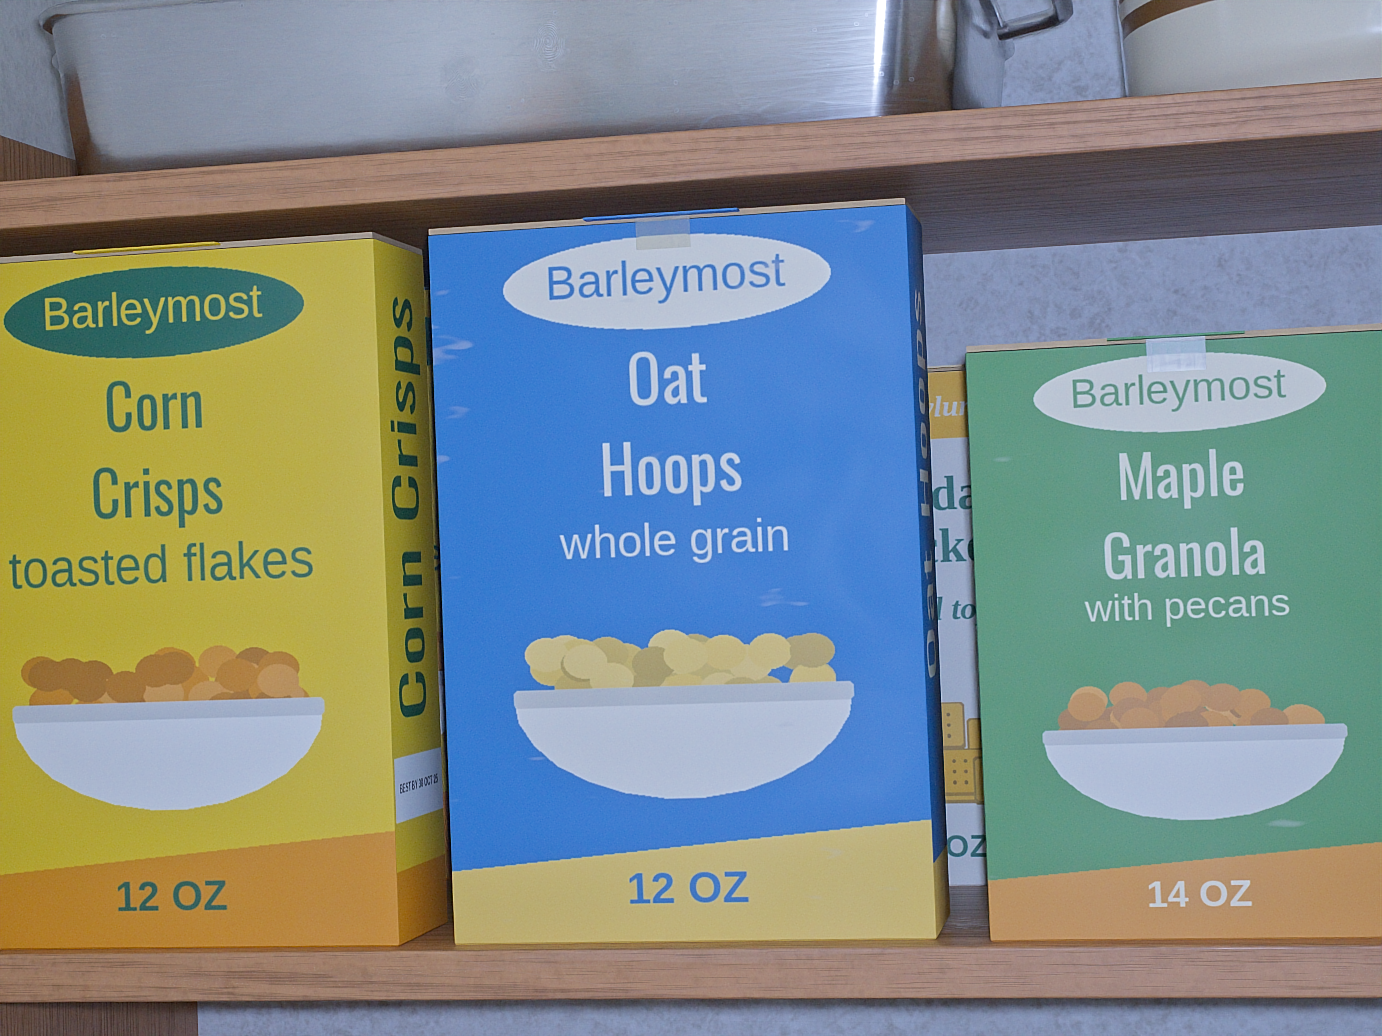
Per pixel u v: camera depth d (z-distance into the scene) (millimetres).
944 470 1142
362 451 1026
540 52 1020
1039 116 961
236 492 1038
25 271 1059
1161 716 961
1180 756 959
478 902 1017
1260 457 955
